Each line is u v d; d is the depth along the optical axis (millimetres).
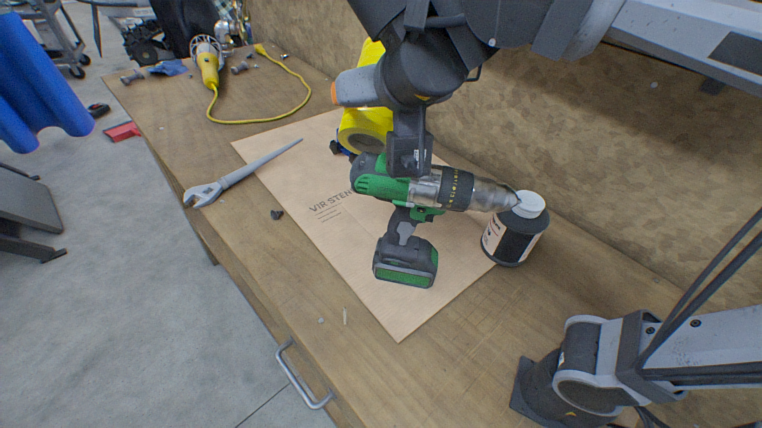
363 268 563
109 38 3364
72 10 3841
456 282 557
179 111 869
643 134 528
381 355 468
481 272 576
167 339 1334
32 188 1733
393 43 236
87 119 2092
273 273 548
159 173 2016
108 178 1953
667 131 503
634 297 568
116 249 1614
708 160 484
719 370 224
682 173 514
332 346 471
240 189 681
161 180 1974
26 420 1115
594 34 169
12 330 1314
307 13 1018
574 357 342
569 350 354
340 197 681
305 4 1005
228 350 1322
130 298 1444
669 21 154
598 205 634
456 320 514
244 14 1200
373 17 220
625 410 441
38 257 1503
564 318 530
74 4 3987
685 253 563
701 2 148
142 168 2036
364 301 520
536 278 580
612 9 160
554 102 605
